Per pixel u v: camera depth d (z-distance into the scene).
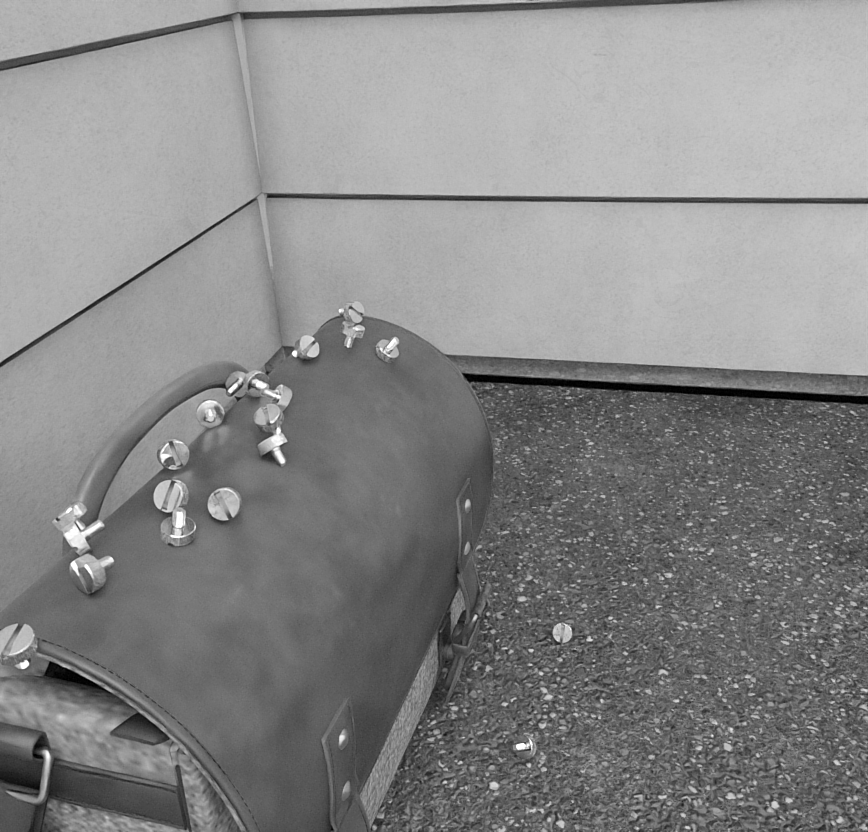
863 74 0.969
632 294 1.123
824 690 0.717
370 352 0.641
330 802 0.459
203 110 1.025
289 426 0.546
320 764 0.443
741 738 0.678
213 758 0.381
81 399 0.837
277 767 0.410
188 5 0.973
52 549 0.804
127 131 0.885
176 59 0.970
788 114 0.999
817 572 0.842
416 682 0.640
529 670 0.748
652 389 1.183
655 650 0.762
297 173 1.152
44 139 0.771
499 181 1.098
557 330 1.163
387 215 1.155
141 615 0.405
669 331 1.130
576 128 1.054
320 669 0.452
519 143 1.075
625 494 0.969
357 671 0.481
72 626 0.392
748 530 0.903
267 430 0.524
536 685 0.733
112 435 0.504
